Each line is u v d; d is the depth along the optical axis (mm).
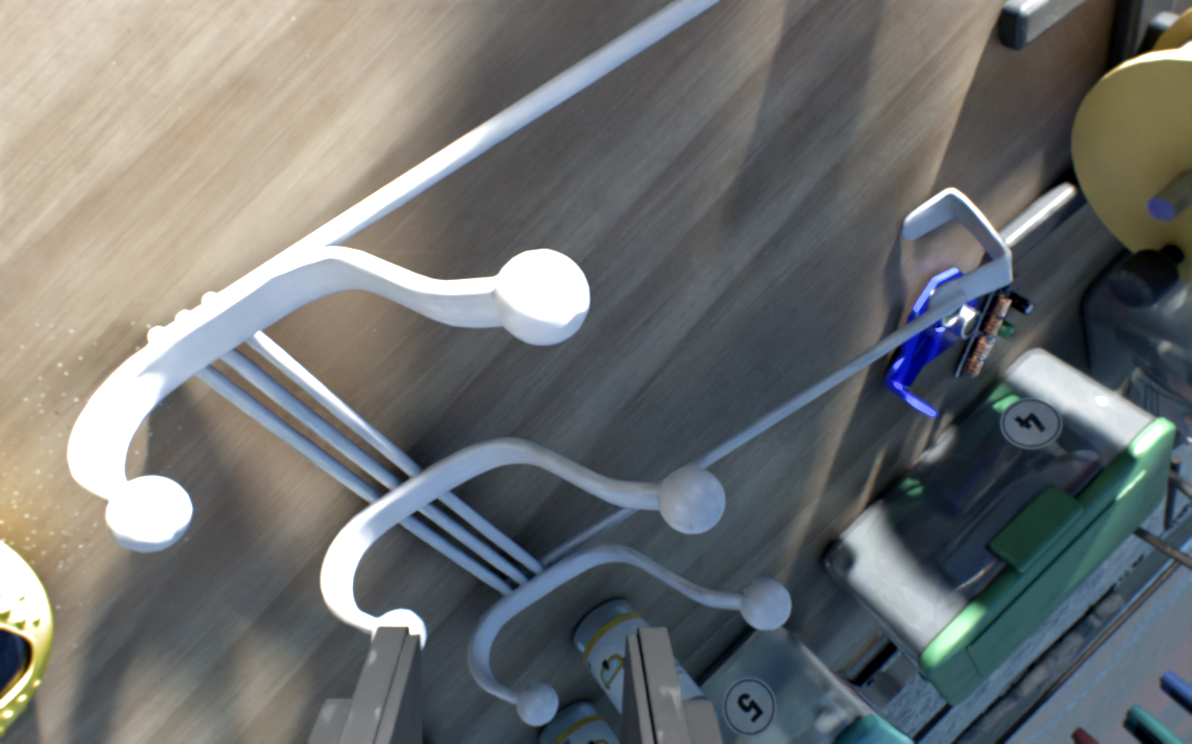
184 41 194
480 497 335
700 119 290
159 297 222
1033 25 344
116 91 192
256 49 203
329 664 340
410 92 229
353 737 124
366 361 269
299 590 308
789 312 381
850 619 643
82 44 183
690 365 362
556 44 245
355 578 321
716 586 490
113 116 194
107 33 185
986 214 429
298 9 203
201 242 220
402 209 247
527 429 328
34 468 229
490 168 256
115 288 215
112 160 199
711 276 338
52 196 196
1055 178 448
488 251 272
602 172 280
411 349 276
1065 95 409
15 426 220
